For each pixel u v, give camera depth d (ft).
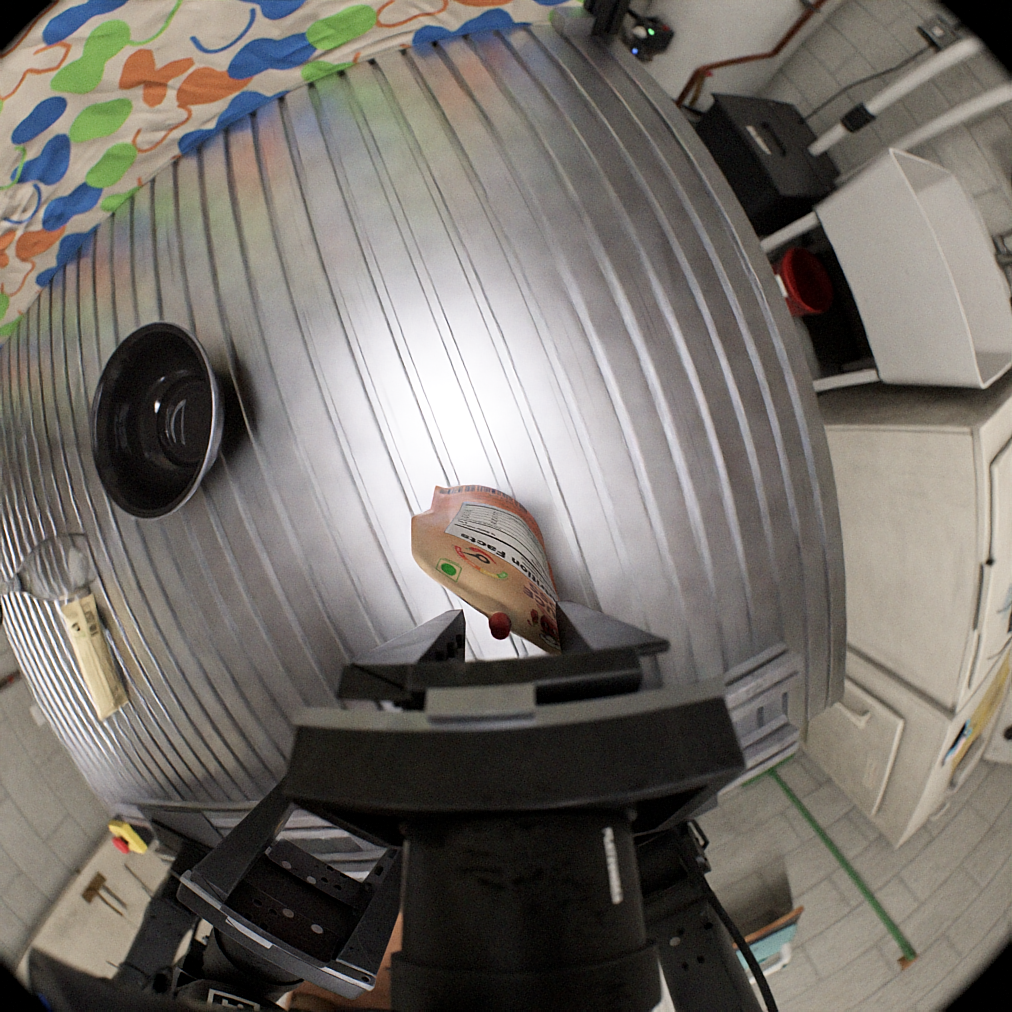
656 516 1.218
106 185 0.778
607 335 1.113
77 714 1.286
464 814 0.227
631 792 0.216
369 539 1.181
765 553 1.222
